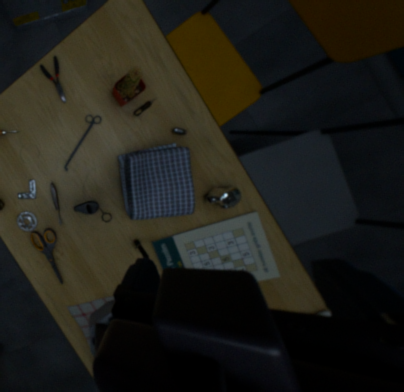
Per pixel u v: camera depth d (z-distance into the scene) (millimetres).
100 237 557
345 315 84
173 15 1014
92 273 582
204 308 62
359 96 914
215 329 55
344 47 440
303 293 472
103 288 583
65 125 525
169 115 468
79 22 1113
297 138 636
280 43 942
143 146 492
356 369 53
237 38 975
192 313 62
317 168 638
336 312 91
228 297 63
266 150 659
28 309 1532
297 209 669
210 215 486
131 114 486
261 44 958
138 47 458
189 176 425
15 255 629
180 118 464
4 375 1710
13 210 603
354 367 53
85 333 621
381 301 69
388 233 978
